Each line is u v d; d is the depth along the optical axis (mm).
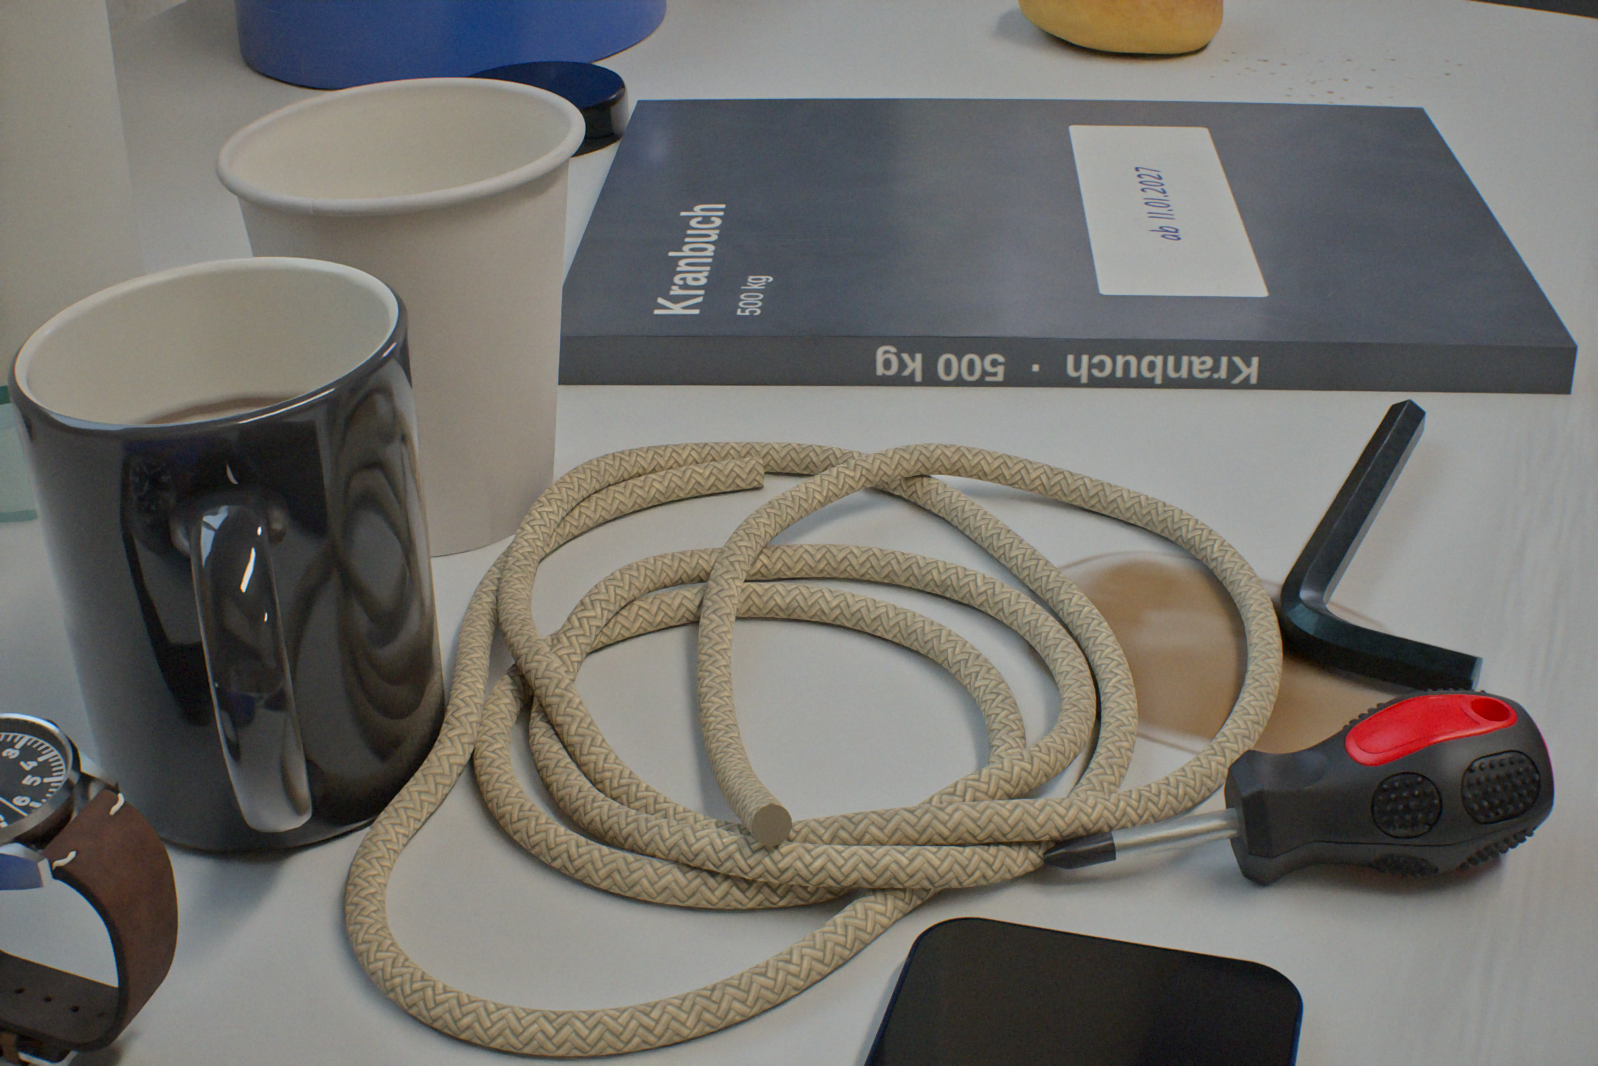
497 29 826
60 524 374
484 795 414
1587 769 414
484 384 485
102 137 507
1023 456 543
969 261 619
